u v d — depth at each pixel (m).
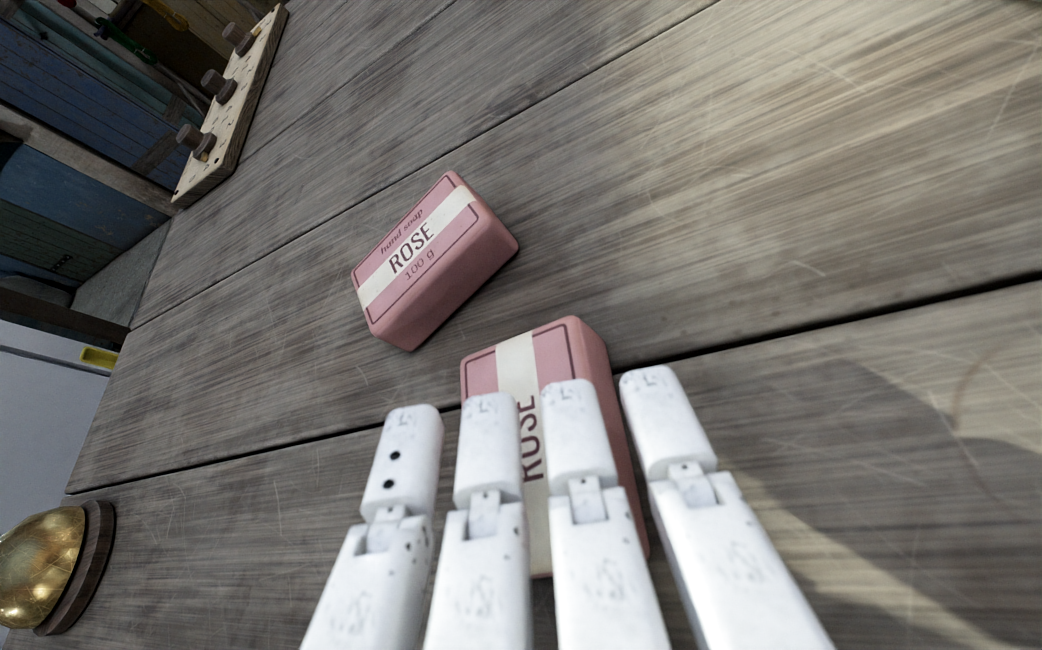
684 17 0.224
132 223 3.540
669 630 0.133
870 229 0.143
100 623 0.305
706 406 0.150
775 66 0.184
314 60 0.504
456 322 0.228
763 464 0.135
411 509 0.097
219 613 0.243
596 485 0.092
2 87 2.543
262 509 0.257
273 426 0.281
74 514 0.337
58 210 3.399
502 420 0.108
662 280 0.175
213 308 0.399
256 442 0.285
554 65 0.264
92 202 3.331
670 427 0.097
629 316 0.177
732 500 0.080
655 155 0.200
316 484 0.240
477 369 0.171
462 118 0.296
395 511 0.095
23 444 0.693
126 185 3.197
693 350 0.161
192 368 0.376
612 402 0.157
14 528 0.324
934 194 0.137
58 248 3.803
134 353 0.466
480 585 0.074
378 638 0.069
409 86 0.355
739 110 0.185
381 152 0.339
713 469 0.094
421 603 0.084
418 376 0.228
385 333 0.216
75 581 0.317
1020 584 0.101
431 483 0.103
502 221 0.238
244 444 0.291
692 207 0.180
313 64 0.501
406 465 0.102
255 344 0.333
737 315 0.155
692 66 0.207
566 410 0.107
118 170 3.079
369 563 0.082
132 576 0.305
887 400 0.125
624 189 0.202
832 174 0.156
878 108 0.156
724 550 0.072
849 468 0.124
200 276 0.446
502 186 0.248
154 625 0.271
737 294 0.158
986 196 0.130
